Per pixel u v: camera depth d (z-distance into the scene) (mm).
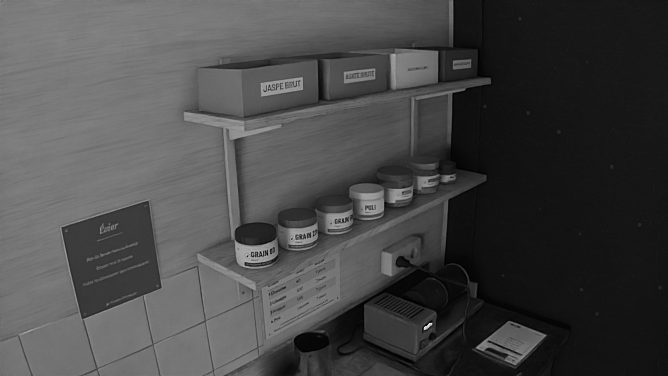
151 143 1065
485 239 1863
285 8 1248
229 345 1340
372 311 1591
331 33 1383
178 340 1212
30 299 914
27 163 867
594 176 1526
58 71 875
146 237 1096
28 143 861
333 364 1537
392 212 1418
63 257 959
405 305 1587
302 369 1399
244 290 1325
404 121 1708
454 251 1959
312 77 1094
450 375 1464
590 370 1669
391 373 1480
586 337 1659
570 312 1686
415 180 1541
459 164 1853
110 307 1056
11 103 818
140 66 1005
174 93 1080
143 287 1112
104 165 993
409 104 1710
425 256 1988
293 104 1071
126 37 965
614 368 1600
